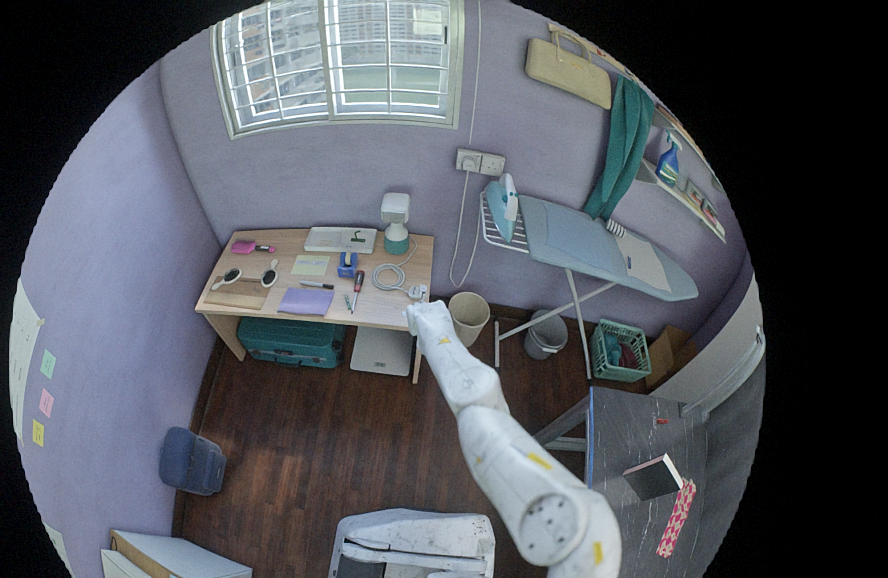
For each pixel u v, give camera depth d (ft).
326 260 4.461
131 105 1.514
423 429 5.281
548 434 3.937
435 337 2.234
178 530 4.326
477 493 4.808
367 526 3.600
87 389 2.511
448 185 3.804
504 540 4.444
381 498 4.829
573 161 2.913
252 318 5.358
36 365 1.466
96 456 2.604
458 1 1.105
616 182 2.586
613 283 3.871
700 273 3.385
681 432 2.573
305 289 4.239
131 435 3.423
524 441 1.275
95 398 2.671
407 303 4.117
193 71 1.870
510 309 5.886
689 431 2.560
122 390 3.241
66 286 1.904
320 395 5.558
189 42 1.068
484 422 1.436
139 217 2.969
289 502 4.795
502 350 5.845
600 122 2.186
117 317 3.013
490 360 5.766
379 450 5.153
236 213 4.560
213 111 2.703
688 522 2.032
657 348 5.077
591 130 2.368
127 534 2.842
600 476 2.502
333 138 3.313
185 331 4.694
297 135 3.264
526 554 0.989
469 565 3.034
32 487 0.878
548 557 0.902
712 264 2.992
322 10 1.394
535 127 2.670
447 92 2.553
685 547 1.867
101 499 2.542
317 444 5.204
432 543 3.425
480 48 1.843
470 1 1.040
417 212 4.321
